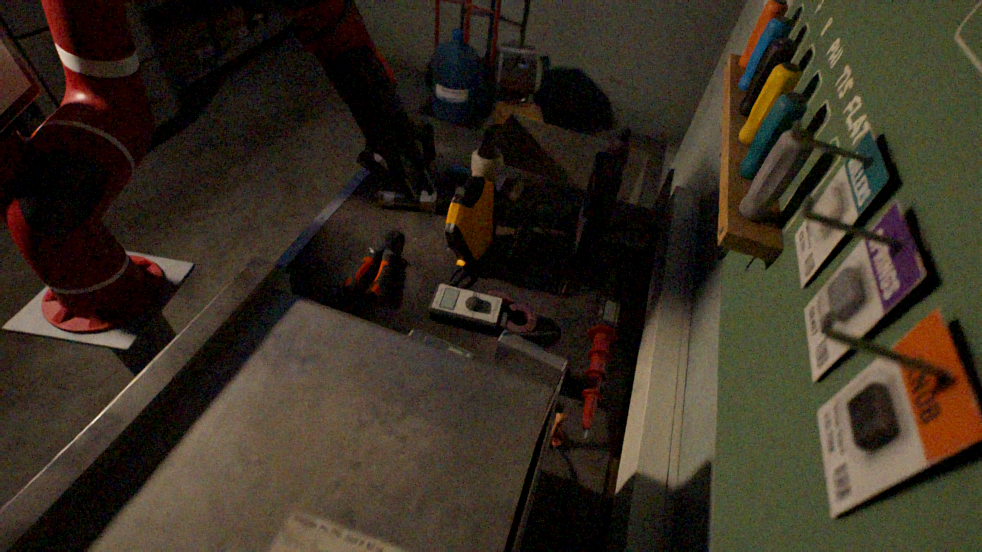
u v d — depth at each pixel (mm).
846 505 297
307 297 896
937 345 261
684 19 2616
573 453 764
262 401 482
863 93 456
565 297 972
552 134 1592
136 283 1055
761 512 393
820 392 367
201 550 396
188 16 2739
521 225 1065
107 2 815
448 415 497
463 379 526
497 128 2254
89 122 859
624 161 999
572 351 890
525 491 518
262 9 3355
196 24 2699
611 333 874
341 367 517
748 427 461
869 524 282
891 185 365
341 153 2628
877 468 279
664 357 771
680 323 821
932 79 362
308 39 690
